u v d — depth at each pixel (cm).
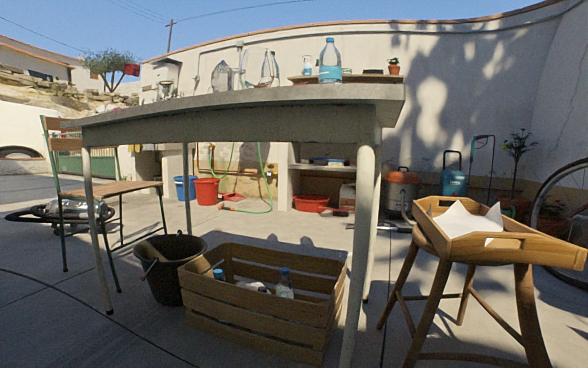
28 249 131.2
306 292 113.6
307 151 282.2
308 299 98.1
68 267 112.7
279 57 277.0
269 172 293.4
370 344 77.2
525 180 201.8
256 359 71.0
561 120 167.1
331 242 175.4
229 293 73.8
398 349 72.9
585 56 160.8
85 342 68.8
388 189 225.4
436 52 219.2
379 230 198.8
